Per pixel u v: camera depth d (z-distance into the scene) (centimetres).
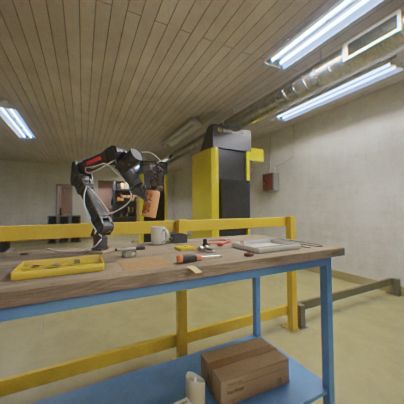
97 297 69.2
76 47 221.5
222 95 318.0
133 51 227.6
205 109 363.0
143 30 200.8
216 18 188.6
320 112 377.3
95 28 198.2
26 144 553.6
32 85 289.1
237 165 362.3
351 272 333.5
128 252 93.7
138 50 226.2
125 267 77.9
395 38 166.1
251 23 193.9
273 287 311.9
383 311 238.3
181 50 226.6
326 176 369.2
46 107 352.2
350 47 190.5
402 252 280.6
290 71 262.8
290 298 203.1
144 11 181.4
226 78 276.2
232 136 354.6
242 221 188.0
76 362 133.2
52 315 234.3
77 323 217.6
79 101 333.1
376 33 188.4
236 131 354.9
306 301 217.4
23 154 655.0
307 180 400.4
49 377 127.3
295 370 127.5
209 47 222.6
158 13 183.4
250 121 316.5
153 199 98.1
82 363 134.5
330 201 362.8
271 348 127.8
